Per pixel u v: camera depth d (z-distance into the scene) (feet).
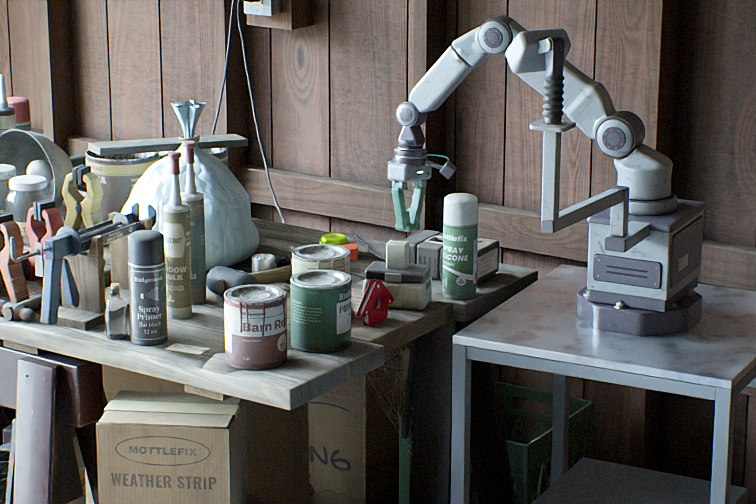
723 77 14.140
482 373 13.499
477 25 15.203
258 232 13.969
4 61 18.177
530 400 15.725
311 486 15.079
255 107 16.627
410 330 11.979
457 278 12.368
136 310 11.471
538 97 15.042
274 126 16.558
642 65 14.475
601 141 11.885
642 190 11.823
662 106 14.211
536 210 15.284
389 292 12.020
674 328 11.889
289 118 16.448
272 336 11.075
